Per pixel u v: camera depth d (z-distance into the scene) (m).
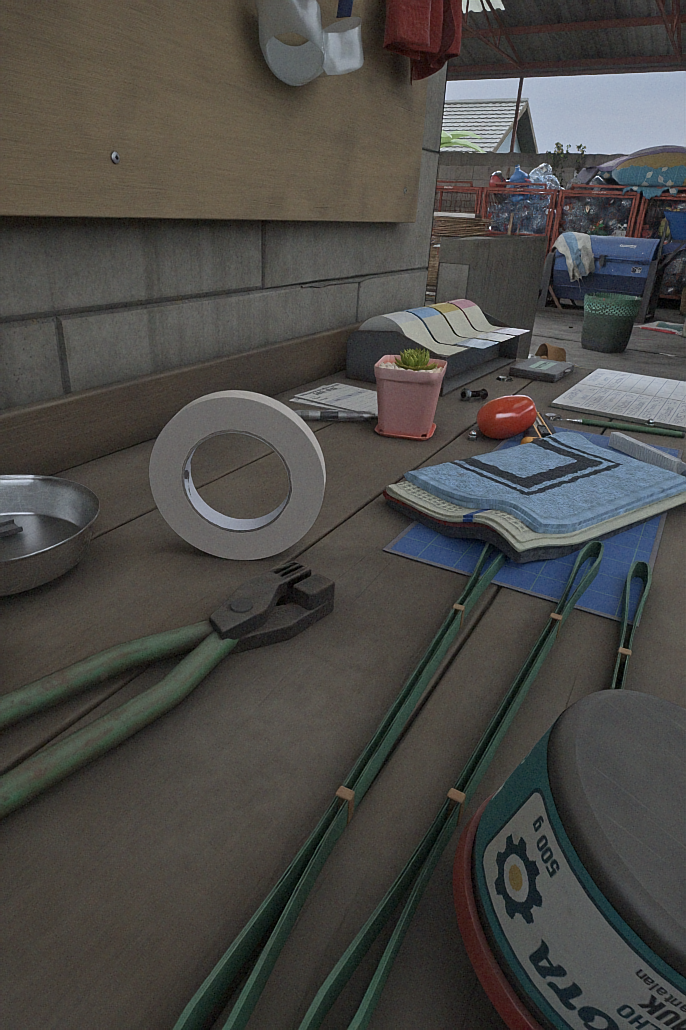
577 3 8.302
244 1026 0.215
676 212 7.339
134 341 0.708
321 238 0.979
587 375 1.149
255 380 0.882
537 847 0.194
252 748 0.327
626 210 8.997
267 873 0.266
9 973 0.228
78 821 0.284
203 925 0.246
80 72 0.541
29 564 0.416
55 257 0.600
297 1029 0.216
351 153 0.930
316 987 0.228
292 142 0.807
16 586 0.419
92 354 0.664
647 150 8.878
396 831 0.287
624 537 0.563
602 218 9.314
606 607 0.459
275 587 0.420
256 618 0.394
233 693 0.363
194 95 0.653
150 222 0.687
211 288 0.794
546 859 0.189
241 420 0.452
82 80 0.544
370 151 0.974
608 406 0.935
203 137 0.677
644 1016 0.171
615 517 0.559
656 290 8.153
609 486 0.599
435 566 0.504
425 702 0.376
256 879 0.264
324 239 0.987
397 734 0.338
